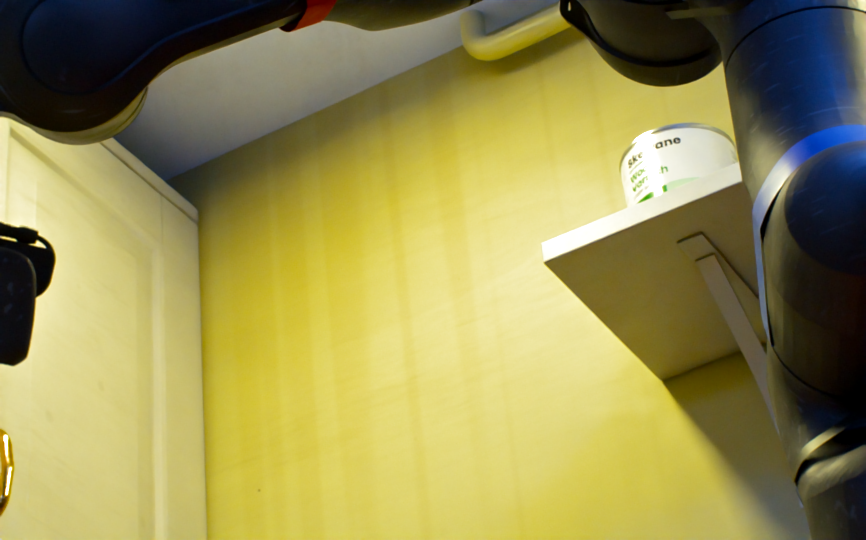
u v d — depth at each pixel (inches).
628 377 83.81
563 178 90.39
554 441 84.12
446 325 89.74
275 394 92.72
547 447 84.15
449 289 90.61
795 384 50.31
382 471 87.72
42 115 53.83
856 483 46.37
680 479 80.38
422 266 92.00
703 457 80.34
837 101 51.57
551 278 88.12
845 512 46.31
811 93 51.98
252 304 96.02
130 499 86.41
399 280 92.28
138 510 86.62
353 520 87.26
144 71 54.03
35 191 88.78
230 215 99.50
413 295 91.47
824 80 52.13
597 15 58.93
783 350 49.95
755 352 77.43
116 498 85.55
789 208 47.49
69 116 53.79
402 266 92.58
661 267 77.06
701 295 78.61
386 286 92.49
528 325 87.55
